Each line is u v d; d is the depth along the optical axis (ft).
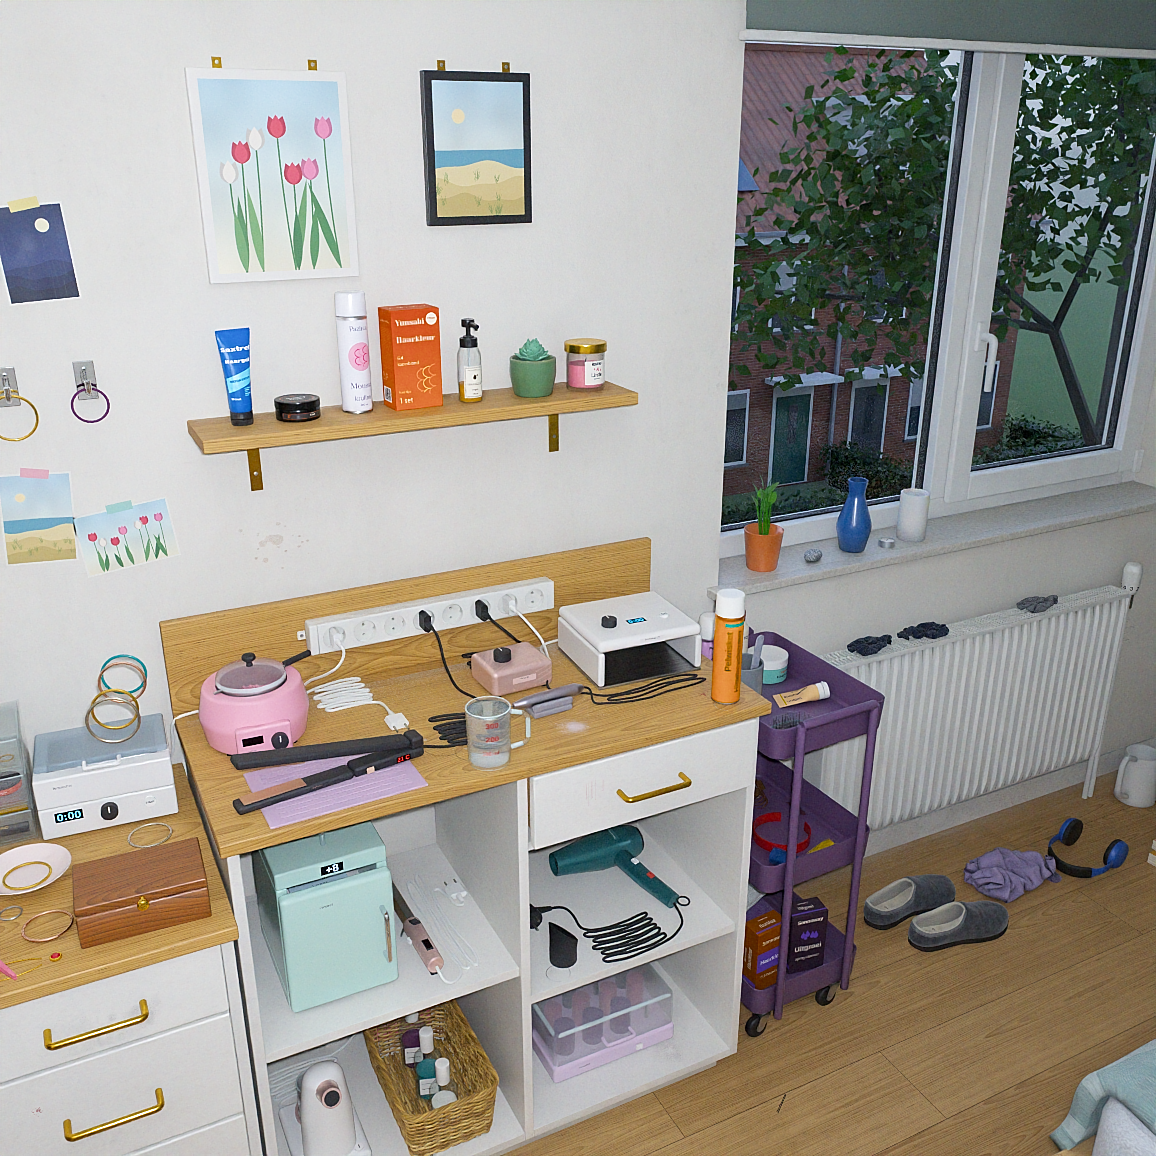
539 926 6.952
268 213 5.717
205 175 5.527
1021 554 9.329
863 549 8.567
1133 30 7.784
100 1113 5.085
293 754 5.343
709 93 6.678
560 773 5.829
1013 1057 7.570
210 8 5.350
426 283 6.268
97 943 4.924
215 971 5.117
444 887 6.948
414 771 5.646
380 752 5.705
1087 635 9.547
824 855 7.336
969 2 7.089
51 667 6.016
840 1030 7.800
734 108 6.785
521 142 6.197
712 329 7.227
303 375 6.122
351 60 5.712
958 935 8.575
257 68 5.527
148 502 5.961
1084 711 9.933
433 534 6.795
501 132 6.128
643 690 6.489
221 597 6.319
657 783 6.163
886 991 8.158
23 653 5.926
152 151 5.435
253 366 5.985
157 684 6.314
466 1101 6.439
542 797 5.826
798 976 7.613
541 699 6.212
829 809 7.889
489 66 6.037
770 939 7.664
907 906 8.844
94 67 5.214
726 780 6.398
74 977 4.765
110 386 5.694
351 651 6.588
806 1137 6.963
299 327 6.029
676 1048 7.310
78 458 5.736
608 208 6.622
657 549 7.599
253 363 5.980
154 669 6.278
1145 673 10.715
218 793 5.480
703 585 7.884
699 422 7.417
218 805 5.381
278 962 6.053
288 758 5.318
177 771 6.292
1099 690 9.907
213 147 5.502
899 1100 7.231
